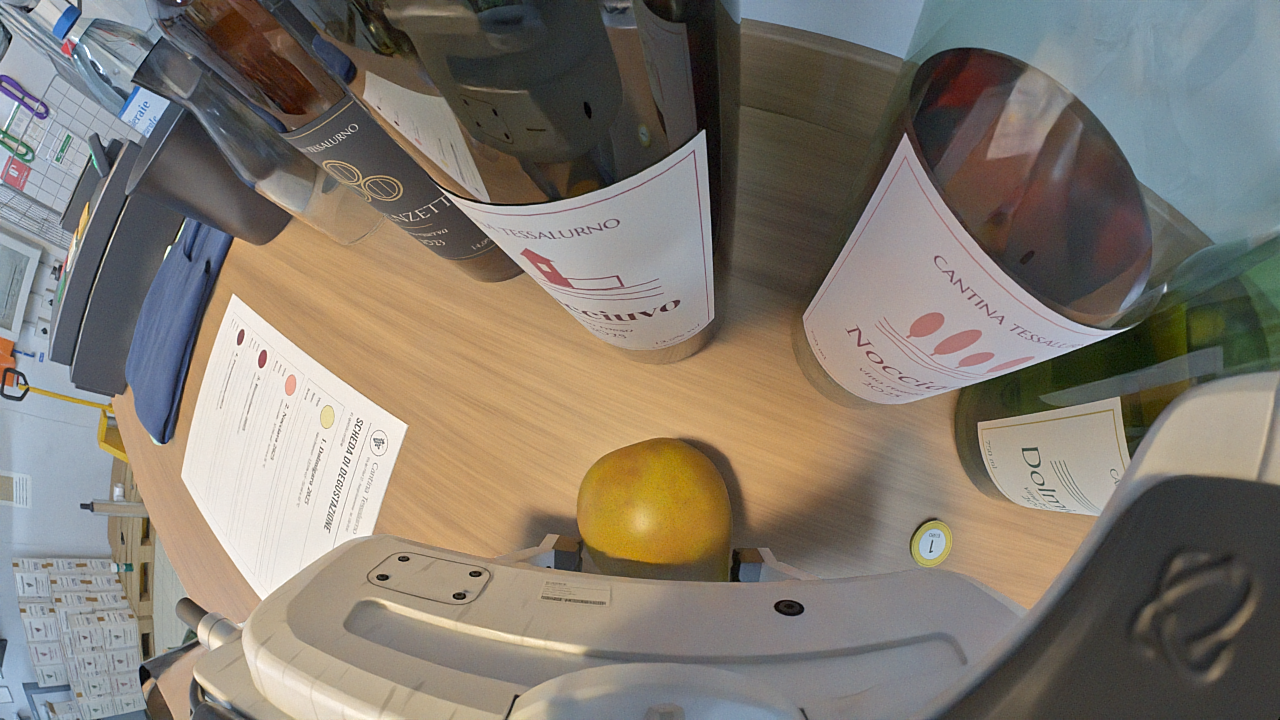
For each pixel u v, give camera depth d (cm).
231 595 21.8
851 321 11.4
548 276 10.5
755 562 14.0
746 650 7.6
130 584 123.4
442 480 21.1
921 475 16.8
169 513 25.8
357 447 22.6
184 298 30.0
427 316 24.0
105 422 124.1
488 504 20.3
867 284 9.5
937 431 17.2
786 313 20.2
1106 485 7.3
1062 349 5.8
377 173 12.9
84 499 121.9
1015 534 14.7
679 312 13.8
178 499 25.8
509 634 7.7
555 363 21.7
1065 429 9.1
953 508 16.0
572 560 14.4
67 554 96.3
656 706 5.8
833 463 17.9
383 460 22.0
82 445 124.7
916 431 17.4
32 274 74.6
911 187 6.4
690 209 8.6
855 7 15.3
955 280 6.3
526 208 7.0
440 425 22.0
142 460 29.1
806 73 19.2
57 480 99.7
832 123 21.8
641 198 7.4
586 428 20.5
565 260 9.1
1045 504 11.1
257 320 27.9
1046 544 14.0
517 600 9.2
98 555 126.0
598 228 7.9
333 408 23.7
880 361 11.2
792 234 21.2
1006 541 14.8
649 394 20.4
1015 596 13.7
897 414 17.8
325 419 23.6
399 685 5.2
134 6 22.9
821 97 20.3
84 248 24.2
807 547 17.1
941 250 6.2
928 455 17.0
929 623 7.5
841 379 14.9
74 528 108.2
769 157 22.6
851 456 17.8
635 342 16.2
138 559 126.5
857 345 11.8
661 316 13.5
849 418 18.3
